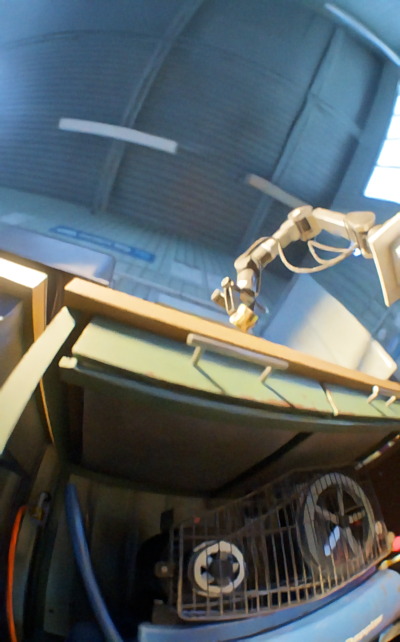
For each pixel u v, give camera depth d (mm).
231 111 2276
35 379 191
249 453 393
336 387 383
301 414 322
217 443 362
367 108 1896
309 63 1637
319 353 1543
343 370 408
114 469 454
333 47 1224
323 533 280
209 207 3052
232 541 249
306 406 304
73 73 1761
